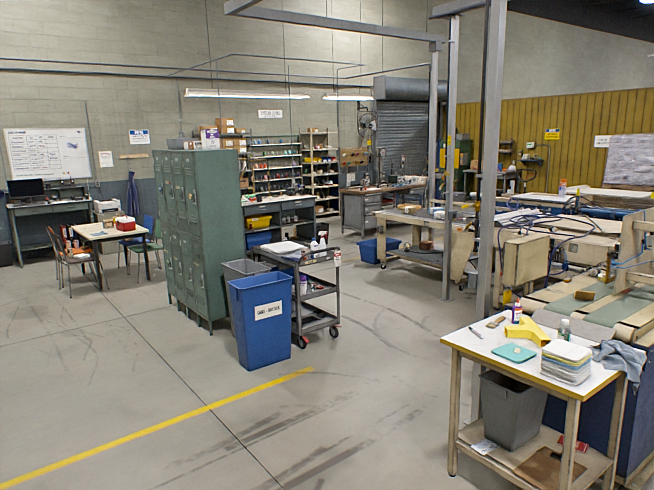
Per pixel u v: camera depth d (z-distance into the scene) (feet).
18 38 24.629
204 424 10.822
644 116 32.051
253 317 12.847
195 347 14.809
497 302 17.027
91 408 11.602
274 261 14.970
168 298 19.420
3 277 23.156
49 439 10.440
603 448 8.578
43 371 13.545
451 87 16.394
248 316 12.748
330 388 12.196
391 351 14.155
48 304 19.120
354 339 15.052
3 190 25.371
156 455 9.810
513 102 39.404
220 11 30.721
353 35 37.382
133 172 28.911
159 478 9.143
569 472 6.993
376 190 29.067
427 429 10.406
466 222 18.947
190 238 15.630
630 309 8.782
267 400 11.728
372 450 9.770
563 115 36.326
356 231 31.568
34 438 10.491
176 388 12.415
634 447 8.323
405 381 12.432
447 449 9.734
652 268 10.080
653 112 31.599
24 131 25.431
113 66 27.524
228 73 31.766
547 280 15.107
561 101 36.273
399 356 13.825
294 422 10.799
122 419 11.108
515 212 18.303
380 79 38.679
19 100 25.111
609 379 6.914
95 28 26.645
